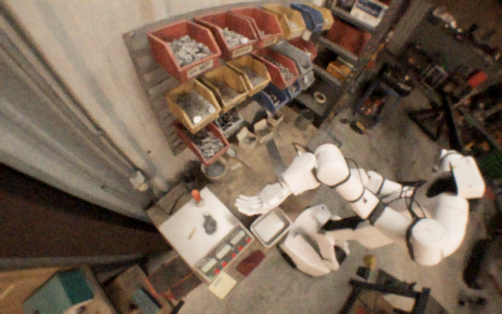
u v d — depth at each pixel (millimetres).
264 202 504
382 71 1788
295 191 482
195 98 482
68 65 208
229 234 693
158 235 789
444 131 2755
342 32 733
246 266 704
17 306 325
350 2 913
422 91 3979
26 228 177
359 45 713
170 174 842
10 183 198
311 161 455
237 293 1310
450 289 1230
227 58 353
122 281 1044
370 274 1417
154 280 926
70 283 460
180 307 1087
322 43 796
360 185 478
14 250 168
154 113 465
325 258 1153
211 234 667
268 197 502
